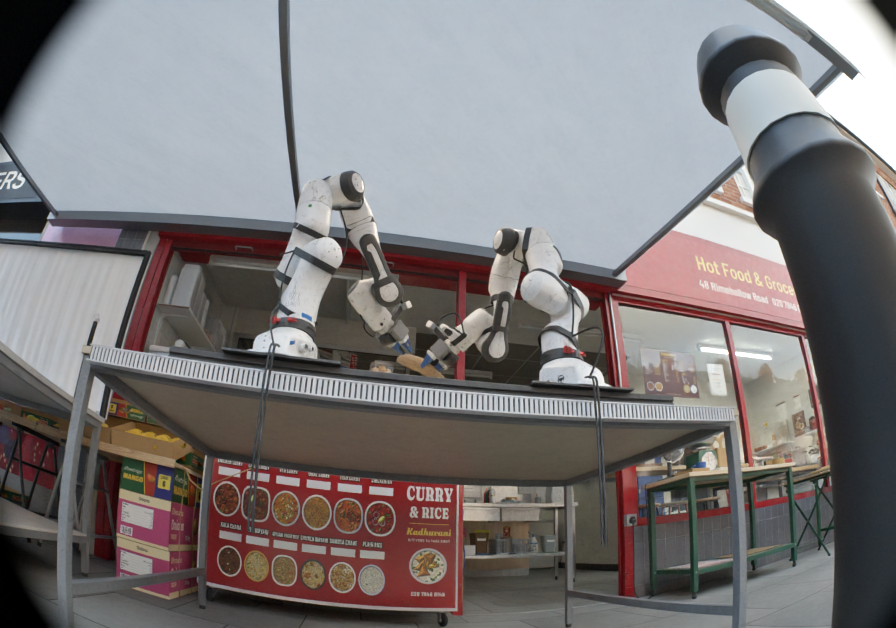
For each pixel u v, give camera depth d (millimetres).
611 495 5793
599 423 1071
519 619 2345
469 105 2121
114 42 1388
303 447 1687
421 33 1688
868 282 219
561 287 1387
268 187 2750
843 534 204
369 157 2515
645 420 1158
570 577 2140
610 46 1688
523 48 1755
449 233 3315
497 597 3404
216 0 1359
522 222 3139
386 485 2342
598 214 2983
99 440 1776
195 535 2121
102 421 1750
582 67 1829
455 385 1115
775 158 289
